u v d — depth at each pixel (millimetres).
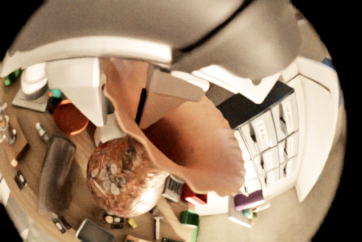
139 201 120
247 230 574
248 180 300
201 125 126
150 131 147
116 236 210
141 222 293
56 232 91
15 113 97
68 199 179
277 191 551
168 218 372
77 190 213
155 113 59
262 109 174
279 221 381
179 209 435
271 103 159
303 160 301
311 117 169
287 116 151
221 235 719
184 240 347
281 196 538
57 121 222
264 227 465
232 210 397
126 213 121
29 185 97
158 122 136
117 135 274
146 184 108
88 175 122
